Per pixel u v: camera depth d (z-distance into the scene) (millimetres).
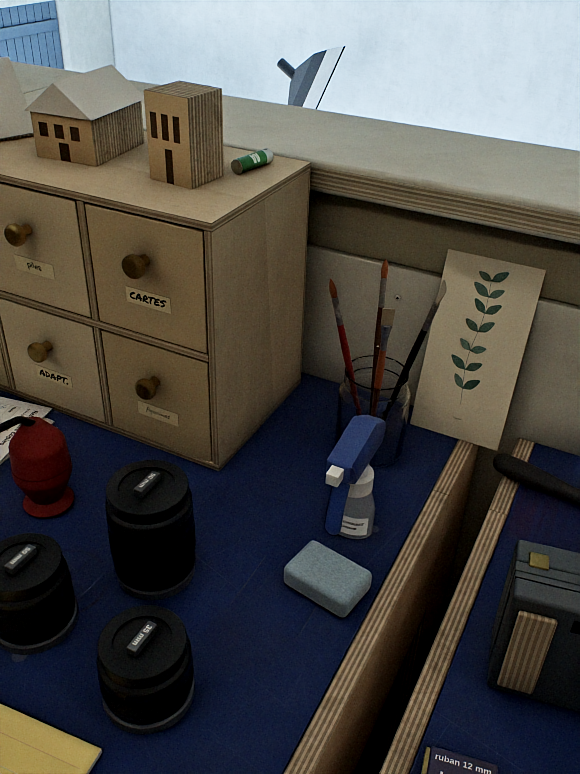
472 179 723
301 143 807
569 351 755
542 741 532
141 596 624
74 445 792
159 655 514
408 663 904
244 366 747
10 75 784
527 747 528
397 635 690
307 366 923
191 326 680
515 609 514
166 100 644
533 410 808
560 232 682
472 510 915
